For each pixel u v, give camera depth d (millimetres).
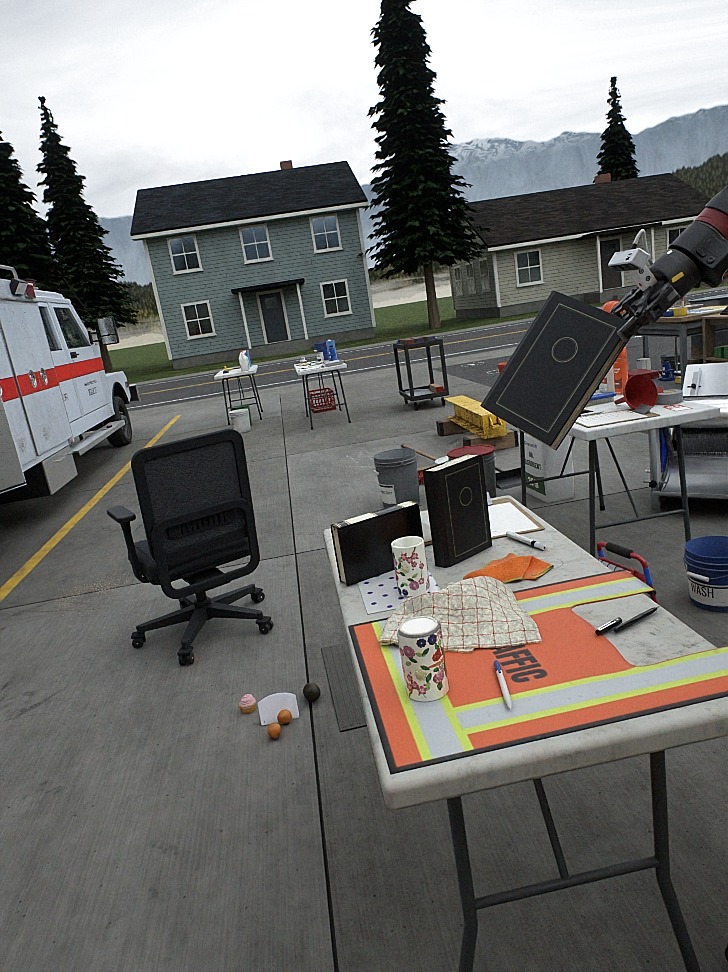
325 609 3283
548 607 1351
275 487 5841
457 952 1474
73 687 2910
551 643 1217
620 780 1893
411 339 8481
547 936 1478
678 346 10854
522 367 1218
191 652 2948
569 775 1942
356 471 5953
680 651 1134
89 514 5931
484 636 1255
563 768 953
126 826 2020
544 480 3940
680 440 3028
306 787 2065
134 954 1593
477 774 937
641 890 1551
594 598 1358
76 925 1699
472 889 1173
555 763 949
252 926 1617
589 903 1539
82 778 2280
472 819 1837
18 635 3555
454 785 936
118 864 1877
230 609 3168
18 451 5238
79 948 1632
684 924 1251
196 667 2914
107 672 2996
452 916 1561
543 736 973
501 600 1348
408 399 8738
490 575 1510
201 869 1814
